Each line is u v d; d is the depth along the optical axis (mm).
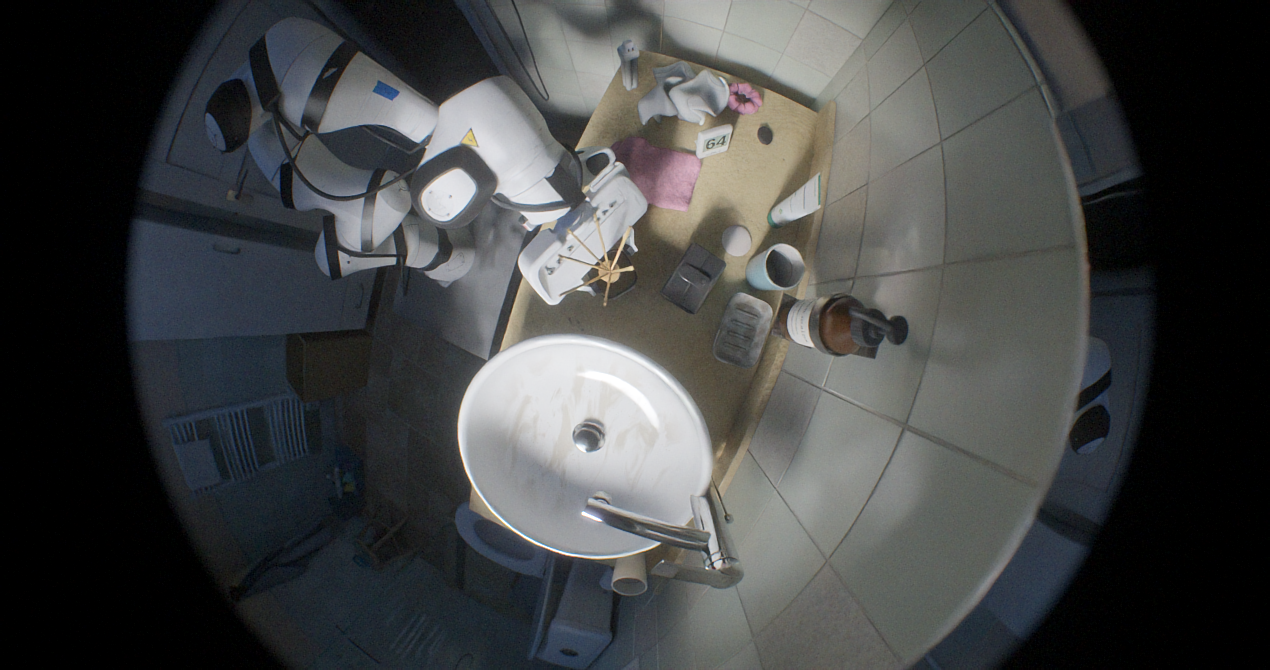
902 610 66
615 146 515
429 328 692
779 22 410
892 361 220
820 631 111
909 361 197
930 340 178
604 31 598
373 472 1301
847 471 218
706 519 313
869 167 333
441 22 1415
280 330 633
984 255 129
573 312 516
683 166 513
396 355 1324
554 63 780
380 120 237
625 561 444
